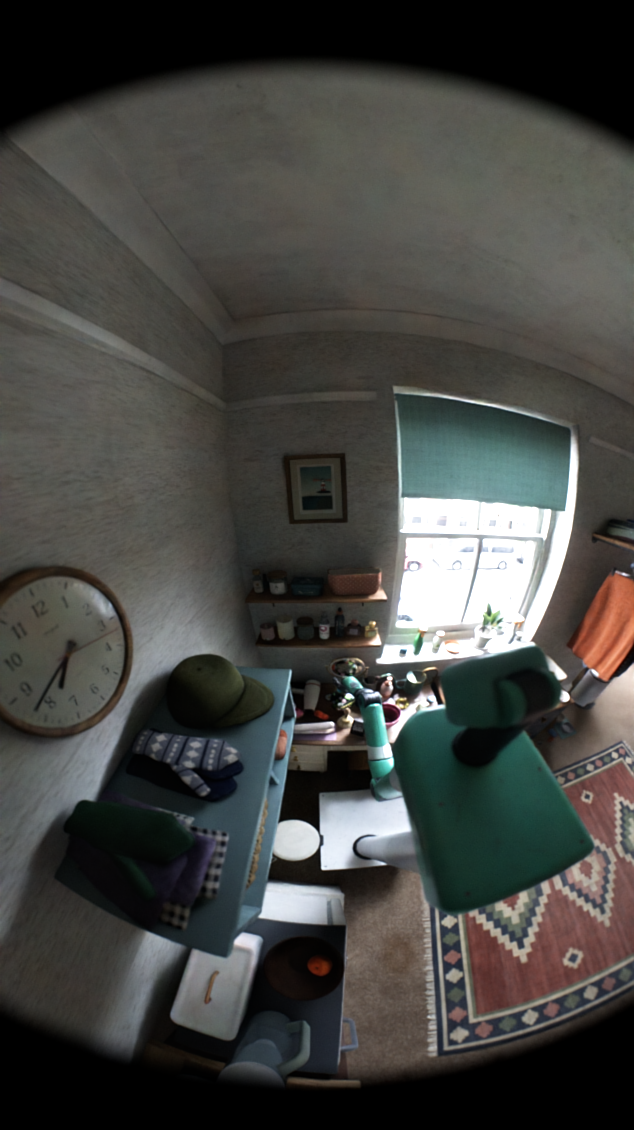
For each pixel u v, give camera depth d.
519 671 0.184
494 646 1.191
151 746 0.304
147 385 0.368
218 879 0.109
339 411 0.764
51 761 0.158
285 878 0.502
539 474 0.783
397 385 0.689
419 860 0.108
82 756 0.213
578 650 0.911
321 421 0.789
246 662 1.076
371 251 0.199
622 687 1.122
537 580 1.102
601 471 0.659
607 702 1.077
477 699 0.181
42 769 0.138
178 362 0.440
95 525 0.330
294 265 0.267
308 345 0.636
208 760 0.306
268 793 0.397
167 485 0.534
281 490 0.921
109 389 0.276
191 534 0.668
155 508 0.498
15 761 0.110
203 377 0.587
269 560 1.055
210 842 0.149
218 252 0.185
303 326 0.584
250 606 1.167
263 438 0.833
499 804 0.131
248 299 0.414
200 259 0.197
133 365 0.303
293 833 0.650
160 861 0.100
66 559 0.273
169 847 0.121
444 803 0.155
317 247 0.196
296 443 0.835
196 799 0.241
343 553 1.014
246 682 0.512
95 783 0.207
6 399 0.113
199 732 0.386
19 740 0.131
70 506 0.272
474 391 0.647
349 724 1.015
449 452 0.818
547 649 1.171
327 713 1.112
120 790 0.223
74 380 0.198
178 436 0.542
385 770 0.566
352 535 0.977
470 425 0.750
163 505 0.527
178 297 0.303
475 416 0.727
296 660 1.303
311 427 0.802
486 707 0.171
